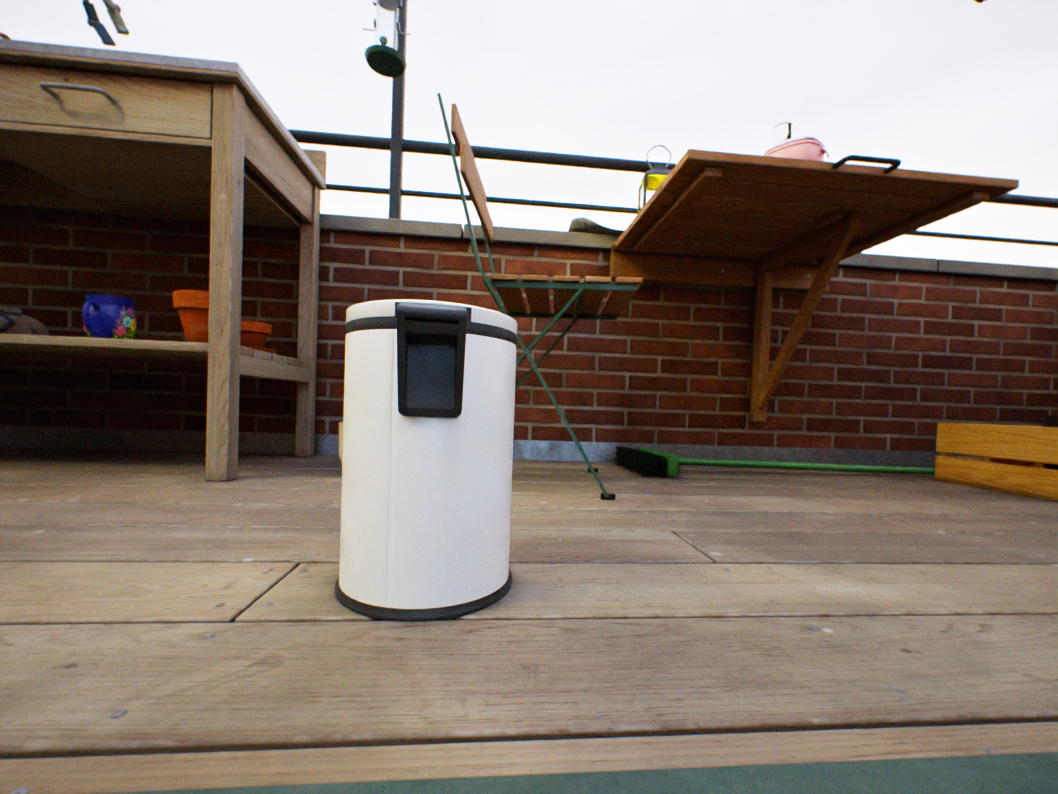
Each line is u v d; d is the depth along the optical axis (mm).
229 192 984
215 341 989
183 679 304
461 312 355
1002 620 439
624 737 266
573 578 509
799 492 1124
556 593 466
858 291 1685
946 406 1732
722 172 1016
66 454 1332
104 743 247
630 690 309
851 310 1685
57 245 1425
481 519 422
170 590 441
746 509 905
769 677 330
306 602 426
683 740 265
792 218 1244
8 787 218
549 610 427
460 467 406
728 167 995
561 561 566
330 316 1508
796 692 314
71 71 952
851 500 1043
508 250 1559
